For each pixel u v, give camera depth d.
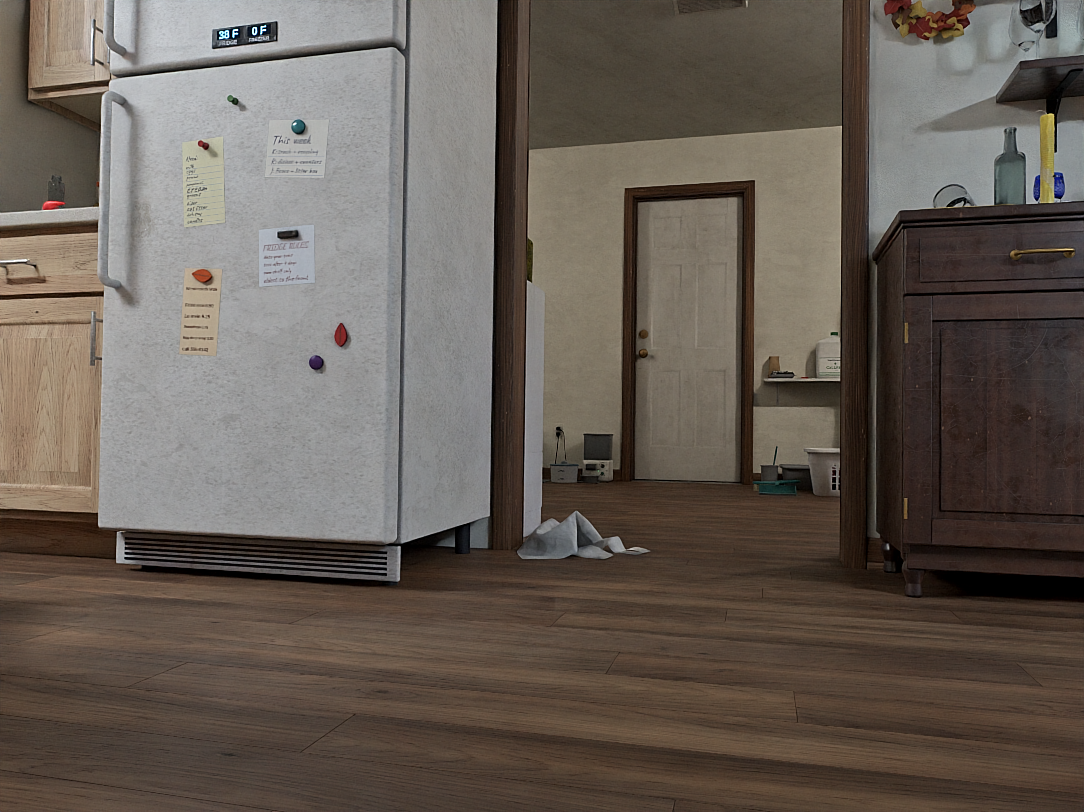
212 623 1.498
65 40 2.533
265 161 1.868
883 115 2.231
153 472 1.924
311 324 1.828
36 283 2.172
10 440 2.183
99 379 2.113
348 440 1.798
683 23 4.214
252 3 1.886
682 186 5.835
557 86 5.008
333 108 1.827
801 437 5.605
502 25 2.497
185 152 1.922
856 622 1.576
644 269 5.982
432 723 1.006
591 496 4.496
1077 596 1.863
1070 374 1.715
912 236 1.798
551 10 4.101
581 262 6.025
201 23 1.920
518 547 2.516
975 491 1.755
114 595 1.731
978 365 1.760
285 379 1.841
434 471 2.022
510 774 0.860
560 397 6.041
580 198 6.039
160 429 1.922
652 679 1.196
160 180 1.938
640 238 5.995
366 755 0.905
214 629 1.455
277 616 1.560
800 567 2.213
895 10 2.200
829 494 4.723
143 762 0.878
